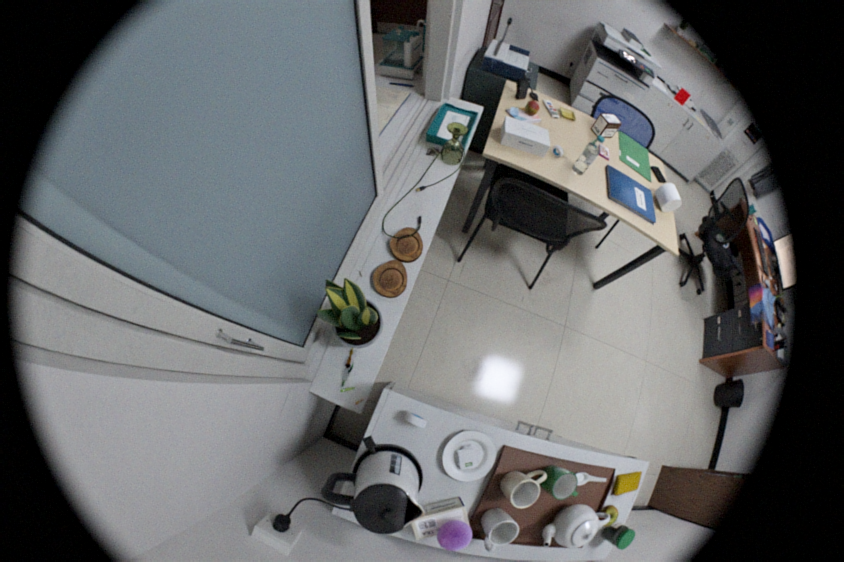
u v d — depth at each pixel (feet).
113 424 0.547
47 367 0.295
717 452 3.760
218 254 1.164
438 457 2.166
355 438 4.617
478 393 4.856
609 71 5.077
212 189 0.971
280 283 1.865
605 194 3.298
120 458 0.563
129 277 0.684
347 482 2.091
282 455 2.510
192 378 1.035
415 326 5.207
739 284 4.767
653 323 5.198
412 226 3.272
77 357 0.456
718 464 3.496
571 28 5.560
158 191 0.708
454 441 2.155
